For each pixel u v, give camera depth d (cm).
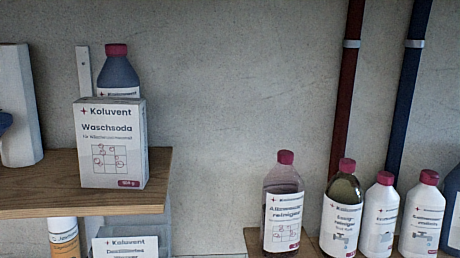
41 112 79.1
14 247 88.8
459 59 81.2
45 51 75.3
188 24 75.3
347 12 76.6
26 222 87.0
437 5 77.3
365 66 80.4
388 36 78.7
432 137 86.7
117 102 58.3
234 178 86.9
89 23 74.1
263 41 77.3
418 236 78.3
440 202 75.8
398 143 82.6
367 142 86.1
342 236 75.0
